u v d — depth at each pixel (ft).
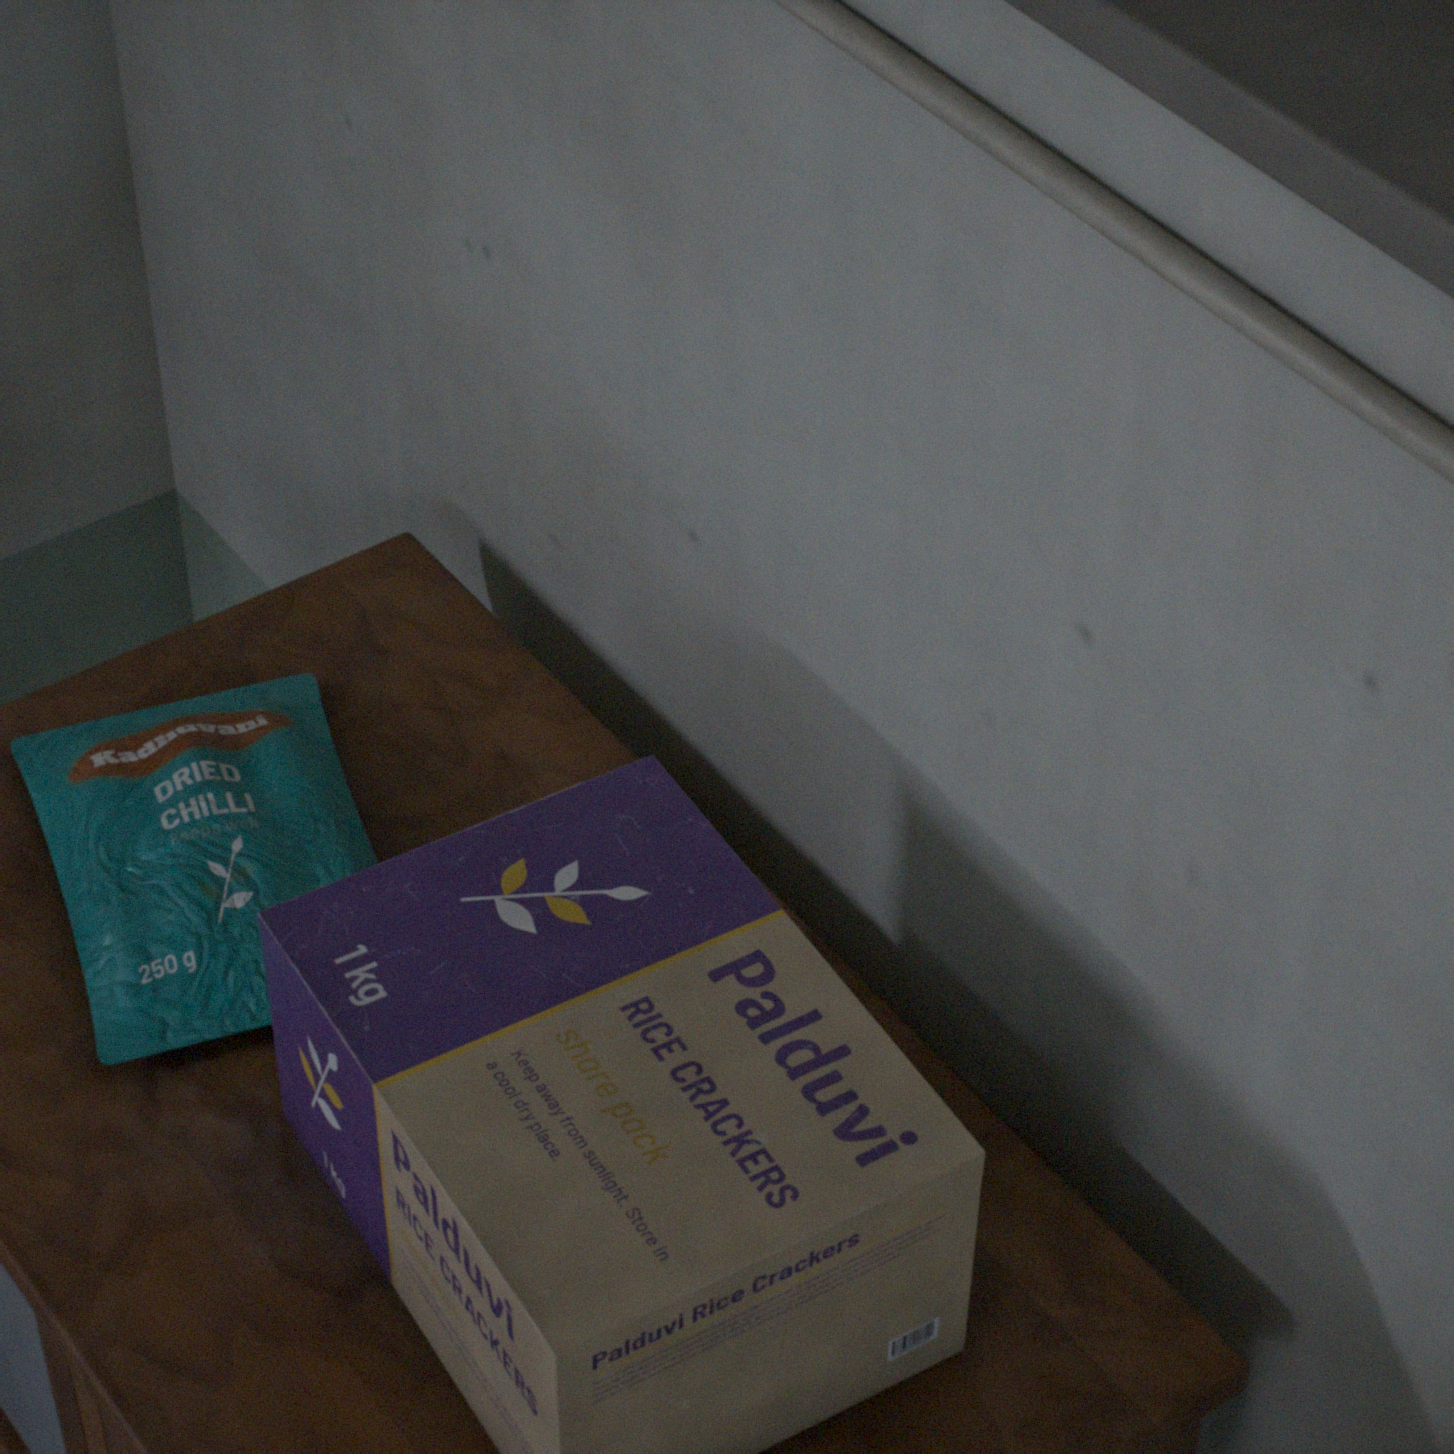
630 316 5.629
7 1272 5.165
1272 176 4.007
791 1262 4.565
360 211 6.410
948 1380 4.957
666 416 5.668
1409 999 4.506
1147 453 4.501
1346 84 4.001
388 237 6.349
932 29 4.521
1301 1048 4.787
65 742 5.920
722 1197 4.595
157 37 6.932
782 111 4.939
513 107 5.679
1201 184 4.161
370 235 6.417
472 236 6.029
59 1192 5.213
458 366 6.319
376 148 6.227
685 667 6.014
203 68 6.788
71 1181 5.230
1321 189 3.939
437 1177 4.617
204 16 6.671
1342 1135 4.789
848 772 5.638
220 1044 5.451
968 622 5.092
